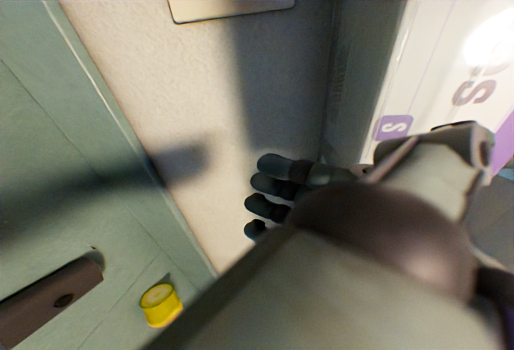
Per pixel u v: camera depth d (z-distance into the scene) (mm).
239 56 184
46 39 180
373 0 88
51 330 243
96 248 299
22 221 216
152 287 416
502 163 95
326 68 182
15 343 190
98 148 264
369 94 92
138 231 382
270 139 240
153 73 205
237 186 303
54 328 246
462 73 73
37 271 229
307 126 222
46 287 218
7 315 186
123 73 209
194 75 201
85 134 250
